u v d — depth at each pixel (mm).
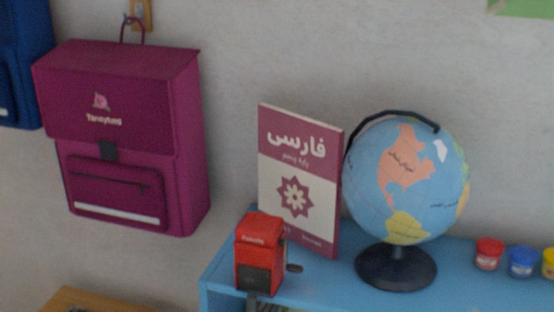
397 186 946
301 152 1098
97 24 1251
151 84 1070
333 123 1184
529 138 1081
